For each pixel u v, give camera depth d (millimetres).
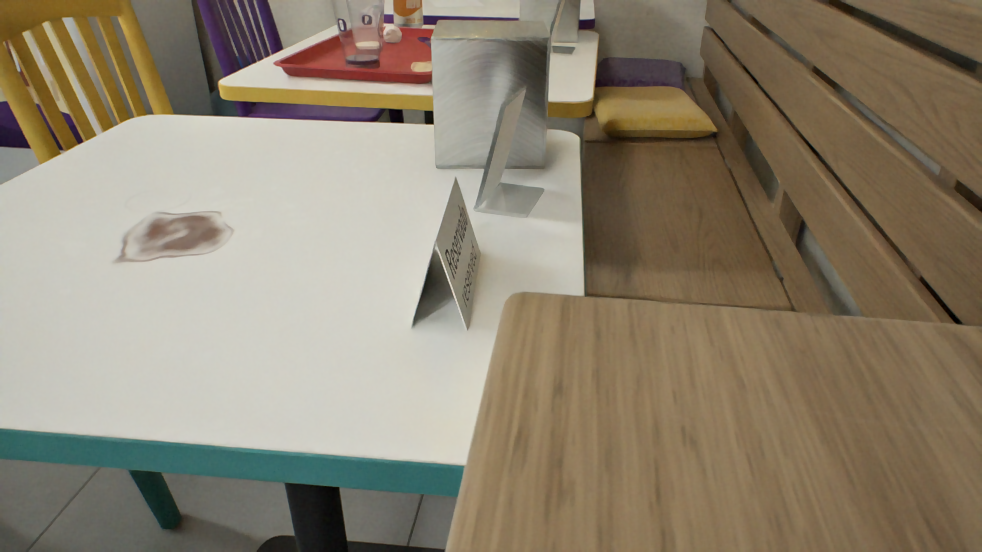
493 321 498
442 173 760
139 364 450
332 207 676
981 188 653
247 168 768
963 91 697
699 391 102
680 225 1322
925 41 949
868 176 910
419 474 379
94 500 1289
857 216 947
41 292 529
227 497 1298
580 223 648
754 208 1396
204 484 1326
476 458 90
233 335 480
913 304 766
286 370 445
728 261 1193
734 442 92
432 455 379
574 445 92
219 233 621
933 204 739
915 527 80
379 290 536
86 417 404
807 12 1215
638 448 91
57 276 551
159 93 1669
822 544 78
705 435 93
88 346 467
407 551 1172
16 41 1332
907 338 114
